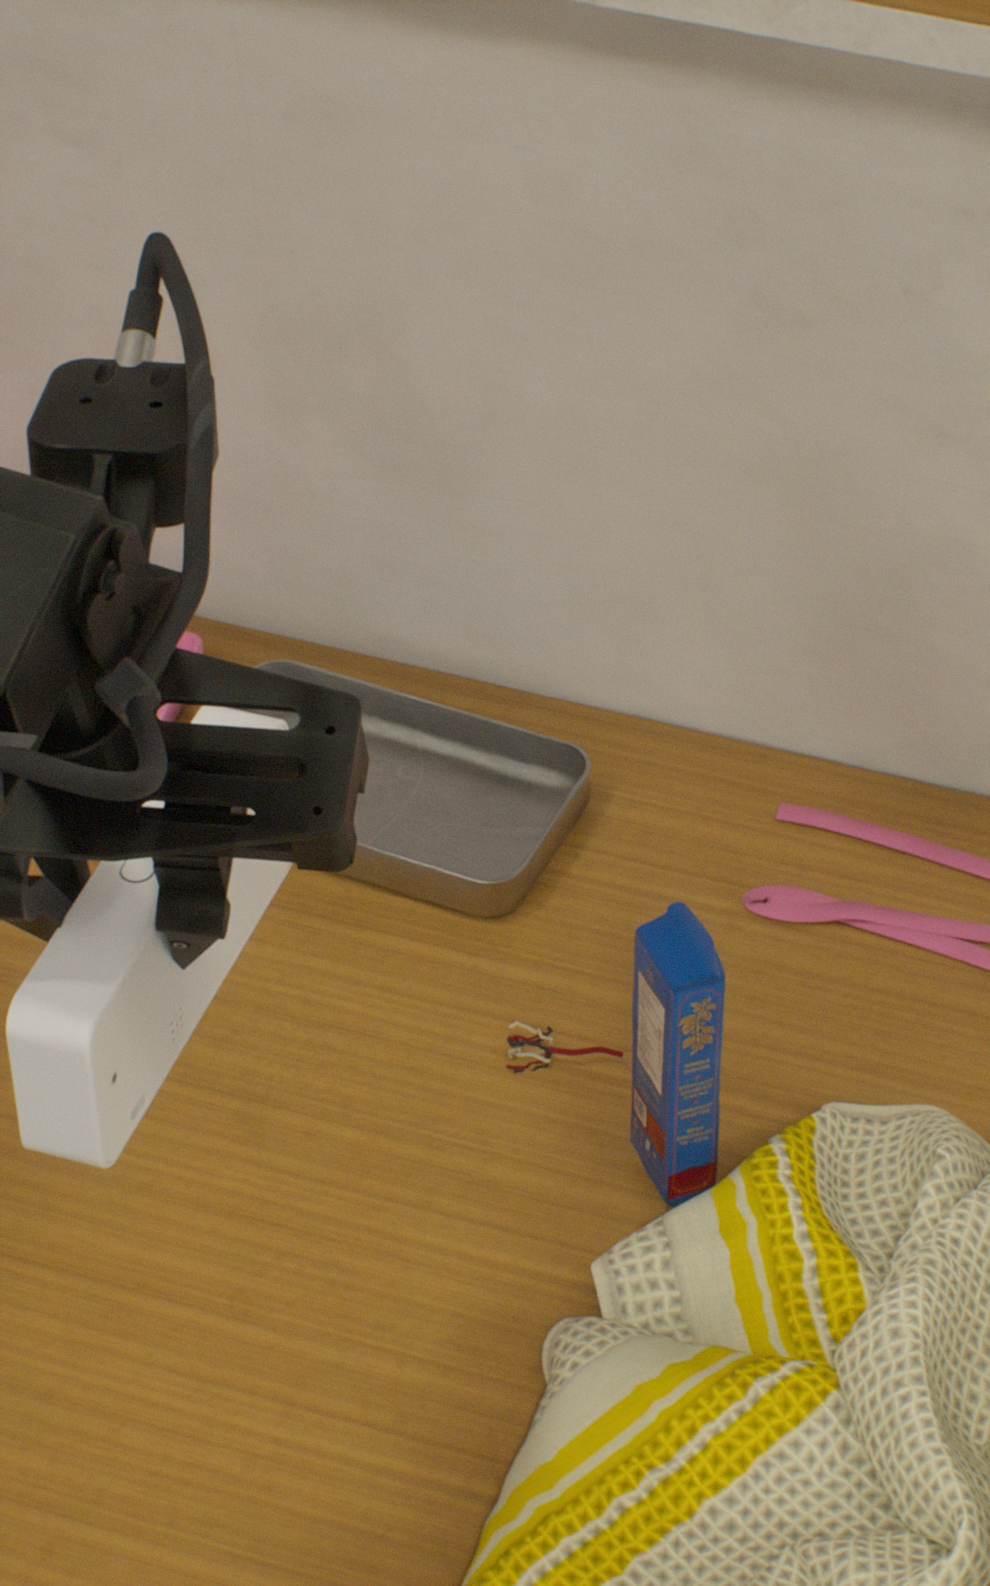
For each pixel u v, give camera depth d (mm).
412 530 1658
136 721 1033
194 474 1087
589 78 1497
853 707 1636
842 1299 1411
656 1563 1337
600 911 1584
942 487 1555
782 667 1636
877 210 1489
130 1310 1427
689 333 1552
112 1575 1338
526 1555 1323
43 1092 1168
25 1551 1346
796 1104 1505
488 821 1621
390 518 1658
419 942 1571
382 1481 1370
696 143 1498
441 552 1660
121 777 997
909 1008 1544
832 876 1600
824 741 1652
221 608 1720
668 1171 1449
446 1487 1368
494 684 1689
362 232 1575
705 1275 1417
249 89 1552
